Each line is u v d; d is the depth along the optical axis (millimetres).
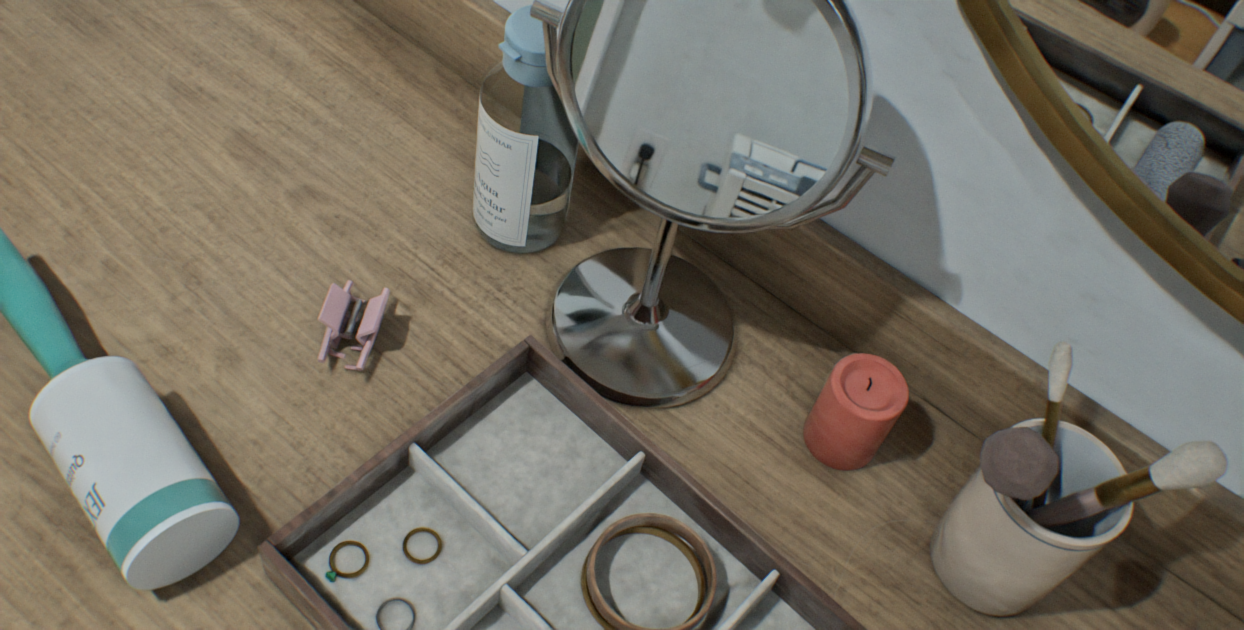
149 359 675
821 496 679
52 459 599
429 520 632
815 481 684
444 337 709
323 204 756
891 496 684
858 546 663
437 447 658
